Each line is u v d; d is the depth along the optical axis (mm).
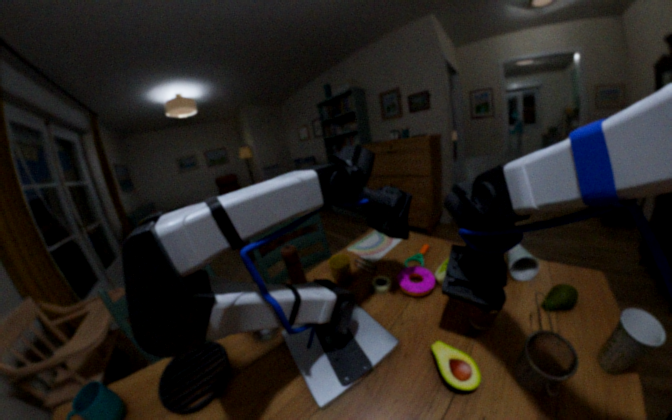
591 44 870
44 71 502
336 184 245
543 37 1262
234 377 272
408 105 1965
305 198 221
